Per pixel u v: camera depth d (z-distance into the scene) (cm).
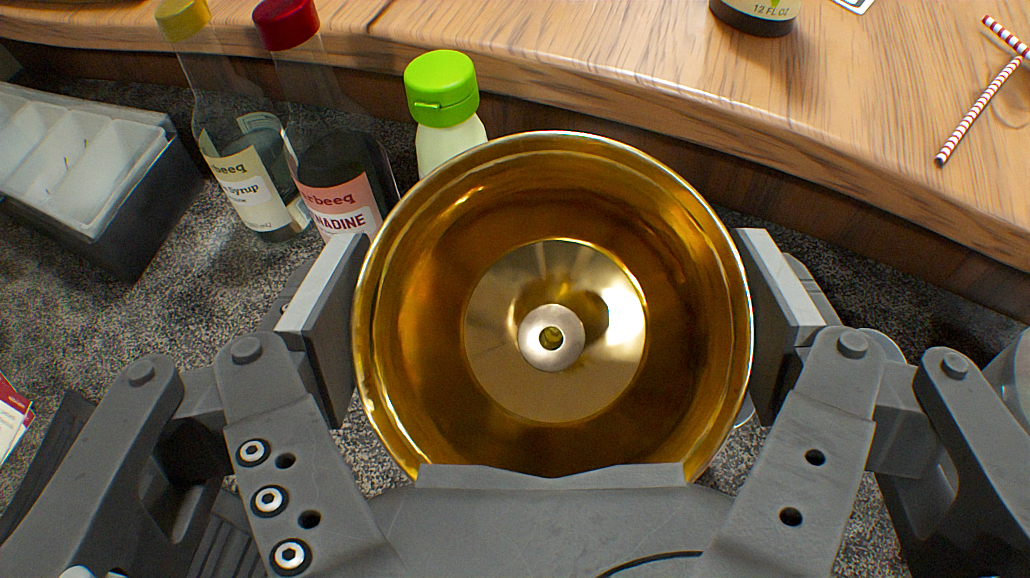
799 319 8.7
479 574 5.5
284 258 45.7
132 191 41.8
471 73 26.9
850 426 5.9
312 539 5.1
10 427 38.7
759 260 10.2
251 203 40.9
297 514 5.4
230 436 6.3
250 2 39.1
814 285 10.2
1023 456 5.6
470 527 6.0
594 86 32.5
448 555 5.7
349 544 5.1
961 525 5.9
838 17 34.8
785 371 9.1
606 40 32.9
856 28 34.2
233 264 45.8
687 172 44.8
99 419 7.2
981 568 5.3
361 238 11.7
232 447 6.1
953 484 26.0
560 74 32.7
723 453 36.3
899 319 40.0
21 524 5.5
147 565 6.7
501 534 5.9
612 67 31.6
